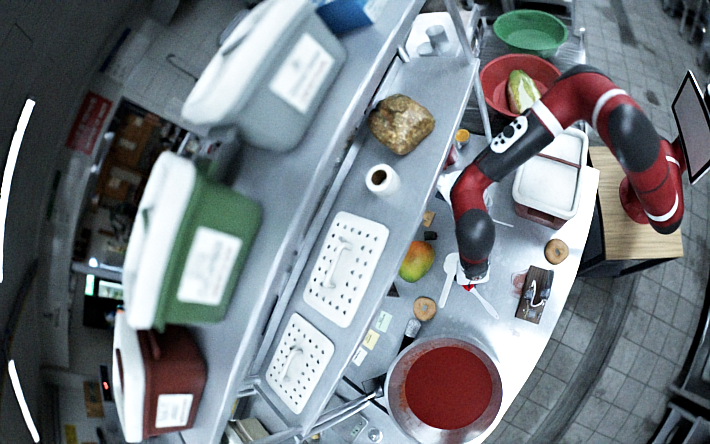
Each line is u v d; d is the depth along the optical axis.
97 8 0.659
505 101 0.903
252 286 0.313
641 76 0.834
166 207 0.214
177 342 0.337
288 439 0.549
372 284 0.563
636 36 0.776
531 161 0.624
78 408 1.556
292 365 0.621
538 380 1.113
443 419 0.673
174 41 1.817
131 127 8.236
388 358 0.905
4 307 0.613
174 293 0.254
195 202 0.239
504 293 0.732
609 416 0.712
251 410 0.682
